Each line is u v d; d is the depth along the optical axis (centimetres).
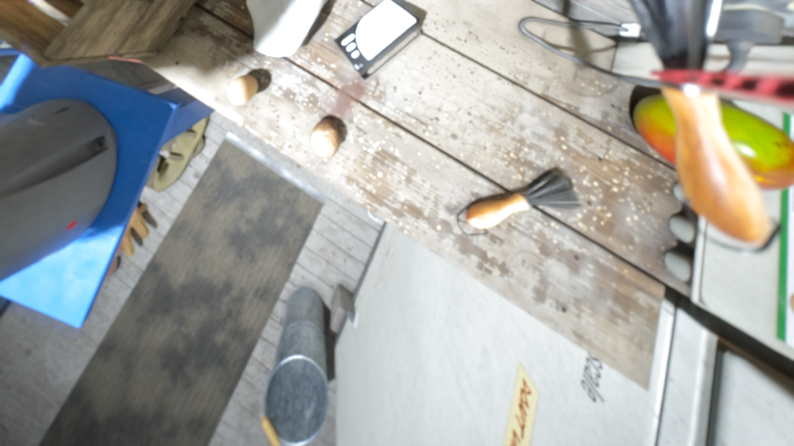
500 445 36.4
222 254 97.1
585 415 31.0
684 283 26.0
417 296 62.4
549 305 26.5
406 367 55.6
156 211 100.8
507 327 42.7
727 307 22.7
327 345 90.7
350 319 78.6
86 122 31.2
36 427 84.5
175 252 97.1
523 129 31.0
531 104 31.7
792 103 7.5
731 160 10.8
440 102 31.7
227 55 32.9
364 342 70.8
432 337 53.7
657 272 27.3
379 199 28.9
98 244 29.8
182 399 86.3
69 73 34.8
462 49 33.4
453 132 30.8
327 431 84.9
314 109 31.3
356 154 30.0
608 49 33.6
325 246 98.4
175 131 53.0
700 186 11.4
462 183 29.4
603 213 28.7
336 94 31.7
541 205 27.3
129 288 94.3
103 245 29.8
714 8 10.7
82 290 28.6
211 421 85.0
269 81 32.1
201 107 62.2
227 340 90.5
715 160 11.0
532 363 37.7
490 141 30.6
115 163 31.6
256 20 31.2
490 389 40.6
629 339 25.8
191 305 93.1
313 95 31.7
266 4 30.1
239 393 87.2
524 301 26.6
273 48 28.9
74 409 85.4
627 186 29.5
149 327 91.3
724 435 23.3
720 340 26.5
